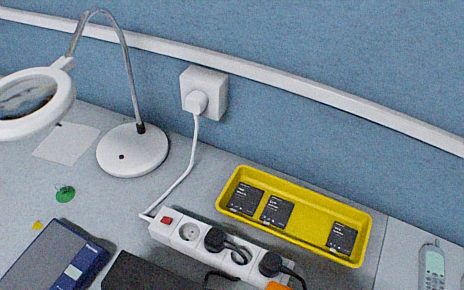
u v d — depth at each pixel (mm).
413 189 566
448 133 442
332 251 589
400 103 451
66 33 640
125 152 688
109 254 565
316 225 625
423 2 332
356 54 425
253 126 633
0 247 576
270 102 567
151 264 482
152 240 599
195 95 560
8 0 626
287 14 424
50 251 552
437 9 331
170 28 527
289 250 597
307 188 677
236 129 661
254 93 567
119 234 603
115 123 768
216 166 701
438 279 545
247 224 615
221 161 709
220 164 704
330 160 611
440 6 327
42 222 610
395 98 449
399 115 457
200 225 574
